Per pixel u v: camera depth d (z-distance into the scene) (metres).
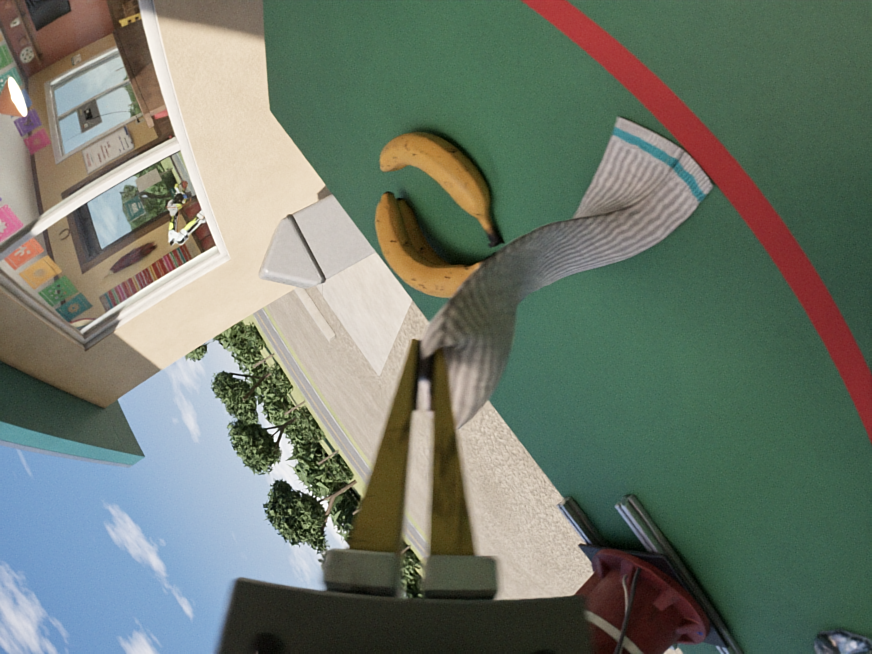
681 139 0.212
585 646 0.072
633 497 0.438
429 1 0.298
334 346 6.268
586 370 0.406
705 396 0.294
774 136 0.165
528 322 0.446
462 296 0.195
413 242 0.503
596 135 0.261
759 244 0.204
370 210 0.614
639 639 0.391
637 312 0.315
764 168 0.179
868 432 0.178
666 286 0.279
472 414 0.204
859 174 0.134
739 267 0.223
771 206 0.186
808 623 0.267
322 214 2.061
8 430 1.497
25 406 1.718
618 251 0.259
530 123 0.300
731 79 0.167
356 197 0.629
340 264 2.112
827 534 0.227
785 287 0.201
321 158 0.659
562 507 0.569
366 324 4.216
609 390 0.392
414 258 0.466
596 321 0.360
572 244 0.254
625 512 0.436
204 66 1.385
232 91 1.597
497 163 0.355
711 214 0.222
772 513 0.275
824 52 0.118
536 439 0.572
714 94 0.180
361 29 0.389
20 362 1.791
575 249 0.259
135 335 2.553
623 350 0.349
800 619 0.276
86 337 2.235
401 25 0.341
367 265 3.320
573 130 0.273
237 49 1.422
